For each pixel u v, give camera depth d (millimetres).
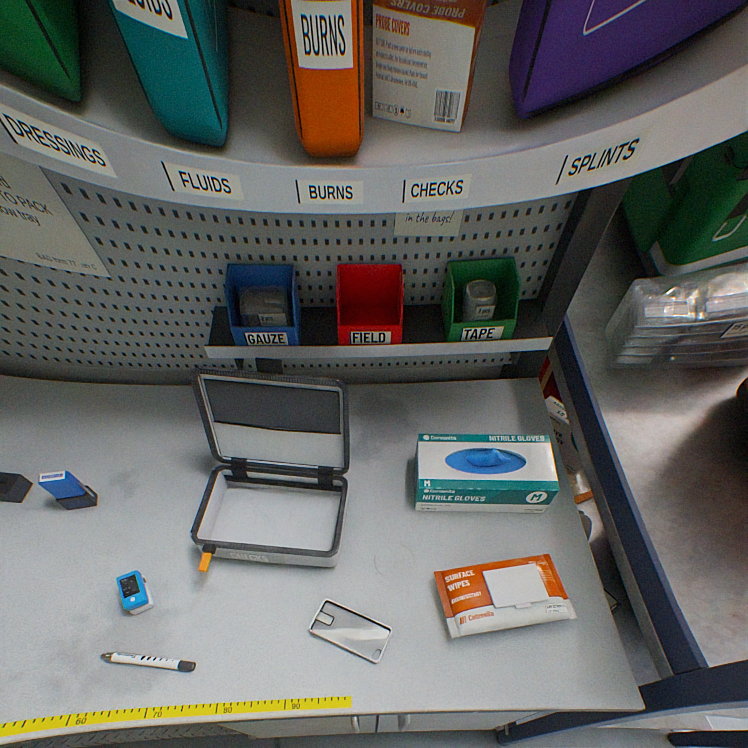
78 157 501
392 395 927
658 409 859
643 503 758
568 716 924
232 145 512
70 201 727
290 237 739
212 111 478
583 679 646
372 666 652
